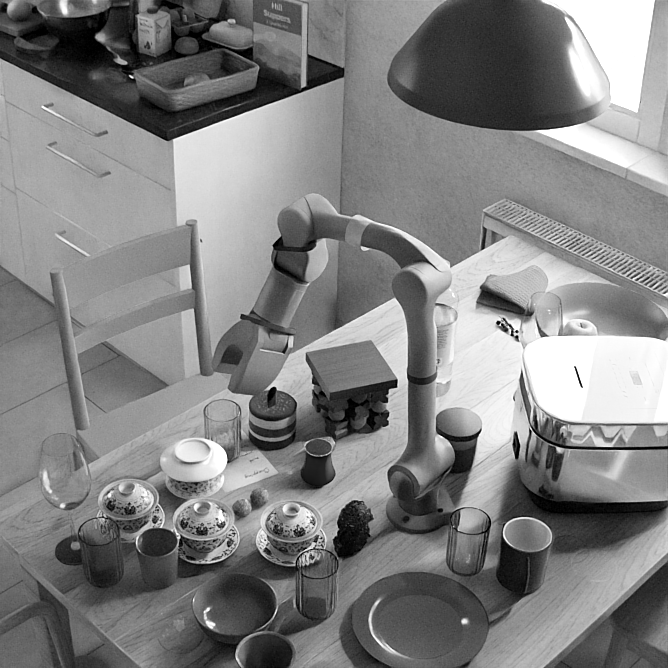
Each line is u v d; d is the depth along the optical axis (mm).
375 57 3173
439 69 1672
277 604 1790
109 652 2695
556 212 2937
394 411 2270
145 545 1885
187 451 2021
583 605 1866
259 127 3130
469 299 2602
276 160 3232
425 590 1872
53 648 2128
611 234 2839
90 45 3378
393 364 2396
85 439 2627
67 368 2574
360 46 3197
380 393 2169
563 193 2897
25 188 3601
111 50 3333
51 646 2121
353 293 3633
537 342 2082
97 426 2666
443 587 1871
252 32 3368
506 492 2087
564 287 2499
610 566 1939
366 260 3529
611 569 1933
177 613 1834
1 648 2688
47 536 1966
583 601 1873
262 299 1938
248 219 3252
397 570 1925
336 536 1960
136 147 3065
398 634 1803
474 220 3150
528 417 1991
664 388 1979
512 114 1637
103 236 3366
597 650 2734
